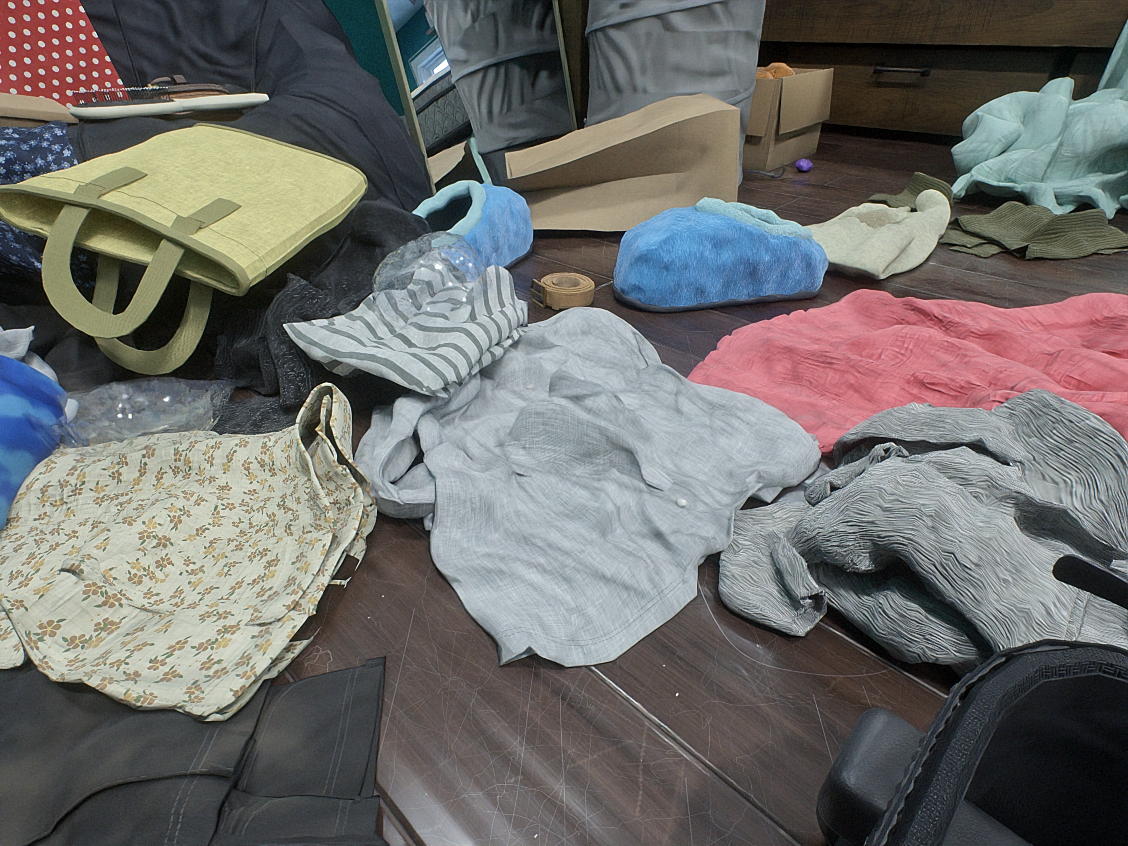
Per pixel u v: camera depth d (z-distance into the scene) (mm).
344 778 306
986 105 1271
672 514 437
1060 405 385
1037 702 195
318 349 538
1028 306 784
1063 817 231
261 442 490
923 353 620
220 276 570
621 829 290
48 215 598
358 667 361
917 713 335
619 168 1018
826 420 566
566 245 1017
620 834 288
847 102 1798
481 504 443
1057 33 1393
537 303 811
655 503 445
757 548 408
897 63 1672
